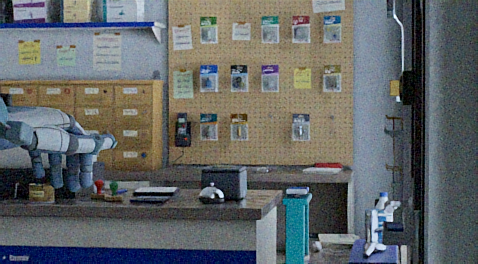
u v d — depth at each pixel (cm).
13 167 394.1
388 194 566.1
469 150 143.6
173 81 576.4
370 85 565.3
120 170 558.4
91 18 567.6
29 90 563.0
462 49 143.3
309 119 559.3
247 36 570.3
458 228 144.2
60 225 368.8
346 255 472.1
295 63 567.7
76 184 120.3
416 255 169.1
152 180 541.3
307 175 531.1
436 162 144.3
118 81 555.8
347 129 565.4
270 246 401.0
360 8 564.5
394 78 563.5
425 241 157.8
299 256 143.0
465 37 143.2
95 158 426.0
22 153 393.5
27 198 389.2
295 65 567.7
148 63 580.1
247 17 570.1
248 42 570.5
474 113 143.4
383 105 564.8
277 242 572.2
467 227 144.0
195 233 362.9
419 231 168.9
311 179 531.0
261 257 373.9
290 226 143.0
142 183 542.0
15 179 391.1
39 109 113.0
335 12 564.0
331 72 557.0
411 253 258.8
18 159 393.8
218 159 574.9
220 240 361.8
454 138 143.8
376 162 566.3
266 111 570.6
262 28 561.1
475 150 143.5
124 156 557.5
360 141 567.0
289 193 144.4
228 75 572.5
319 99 566.8
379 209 476.4
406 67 284.2
